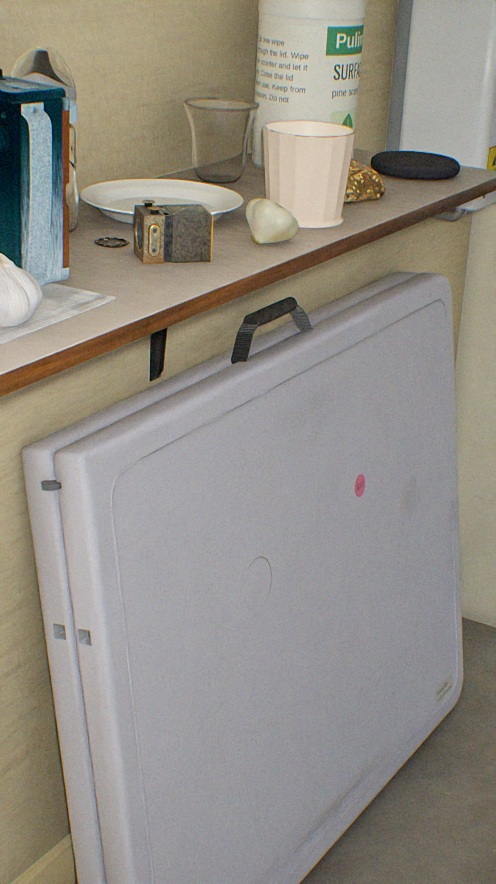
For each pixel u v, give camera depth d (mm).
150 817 1526
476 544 2527
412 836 1986
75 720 1478
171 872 1575
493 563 2521
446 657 2222
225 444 1583
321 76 1505
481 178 1583
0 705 1484
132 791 1491
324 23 1484
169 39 1461
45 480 1392
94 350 986
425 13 1857
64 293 1072
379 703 2018
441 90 1878
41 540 1422
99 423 1457
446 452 2138
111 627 1428
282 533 1718
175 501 1506
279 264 1193
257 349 1713
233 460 1601
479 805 2061
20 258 1054
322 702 1859
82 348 973
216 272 1154
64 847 1650
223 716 1639
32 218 1038
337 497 1837
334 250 1278
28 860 1607
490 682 2381
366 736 1990
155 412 1480
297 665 1787
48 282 1086
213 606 1595
